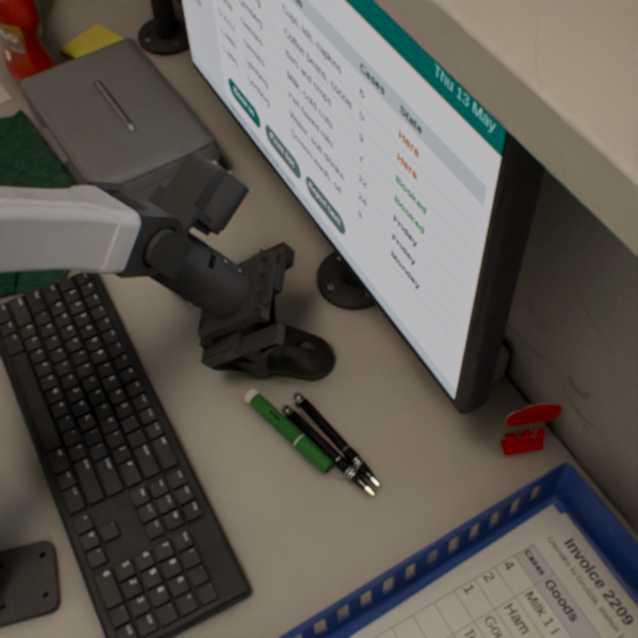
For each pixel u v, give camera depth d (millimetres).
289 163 872
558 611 778
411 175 639
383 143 658
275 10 735
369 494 878
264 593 822
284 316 1009
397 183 666
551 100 235
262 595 821
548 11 257
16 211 608
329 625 777
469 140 545
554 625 771
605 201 231
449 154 575
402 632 771
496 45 249
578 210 717
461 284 642
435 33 270
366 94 648
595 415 832
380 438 915
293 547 848
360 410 935
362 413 932
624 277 700
